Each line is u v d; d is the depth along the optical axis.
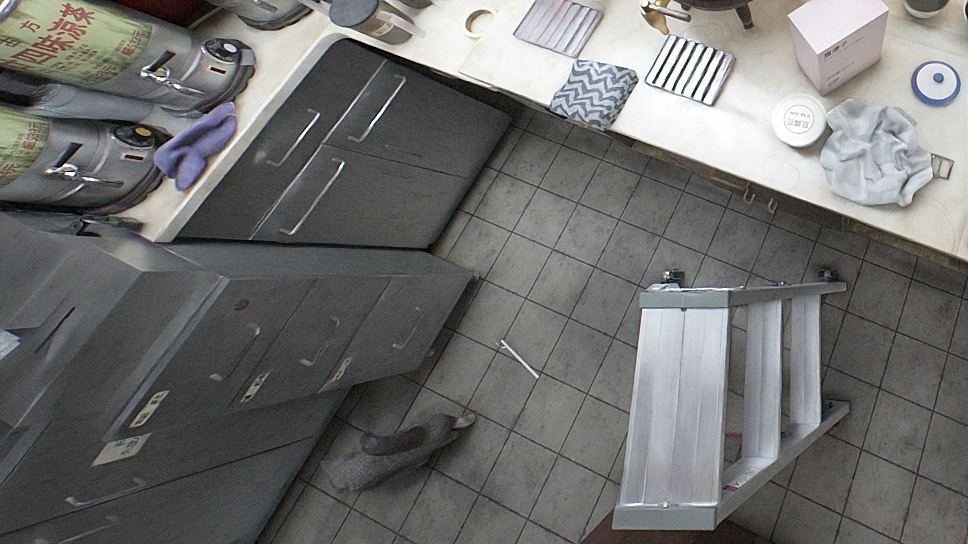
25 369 0.843
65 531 1.015
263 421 1.324
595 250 1.740
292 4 1.162
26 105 0.957
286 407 1.372
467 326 1.665
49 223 0.934
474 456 1.526
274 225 1.221
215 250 1.089
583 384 1.587
